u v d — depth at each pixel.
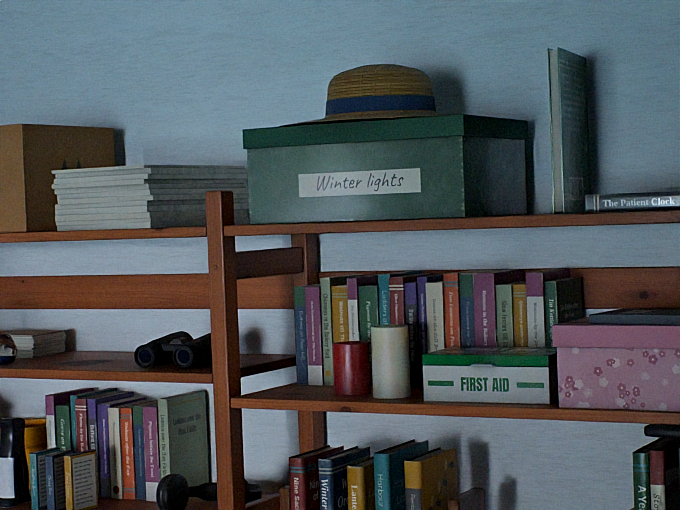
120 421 2.847
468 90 2.623
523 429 2.599
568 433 2.559
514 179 2.479
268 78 2.823
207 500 2.777
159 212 2.588
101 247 3.034
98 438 2.880
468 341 2.488
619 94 2.490
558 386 2.225
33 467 2.760
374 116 2.353
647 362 2.154
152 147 2.961
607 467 2.528
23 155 2.720
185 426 2.843
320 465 2.440
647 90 2.467
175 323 2.952
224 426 2.503
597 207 2.244
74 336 3.077
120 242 3.010
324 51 2.762
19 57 3.118
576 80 2.425
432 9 2.651
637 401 2.164
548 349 2.351
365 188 2.370
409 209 2.335
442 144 2.304
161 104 2.946
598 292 2.508
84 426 2.884
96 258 3.041
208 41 2.886
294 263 2.707
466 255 2.639
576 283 2.488
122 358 2.845
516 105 2.581
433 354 2.346
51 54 3.076
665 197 2.199
